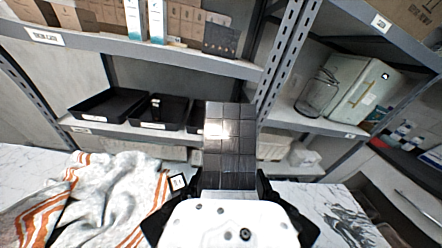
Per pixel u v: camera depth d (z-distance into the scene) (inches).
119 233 8.36
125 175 12.40
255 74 14.37
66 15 10.58
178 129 21.14
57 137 36.59
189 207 3.65
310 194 16.07
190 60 12.81
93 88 28.18
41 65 23.28
